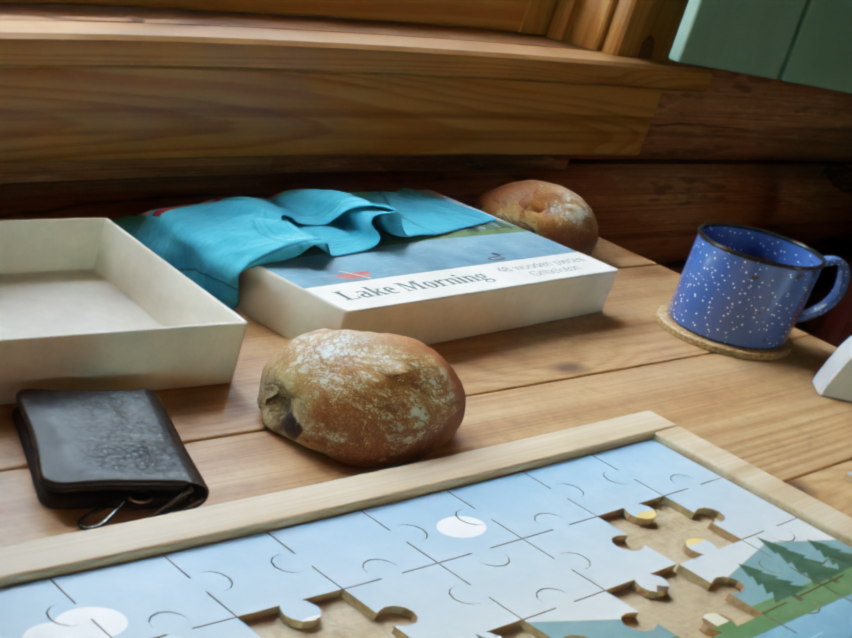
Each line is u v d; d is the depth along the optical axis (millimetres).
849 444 787
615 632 523
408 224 912
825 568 607
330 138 1006
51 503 545
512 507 612
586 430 701
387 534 567
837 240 1668
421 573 541
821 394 857
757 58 1139
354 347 647
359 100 1002
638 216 1341
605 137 1207
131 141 896
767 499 668
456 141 1092
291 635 487
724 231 946
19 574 474
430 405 642
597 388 796
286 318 774
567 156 1231
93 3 888
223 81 914
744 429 779
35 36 769
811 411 828
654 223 1367
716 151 1393
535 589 545
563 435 689
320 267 800
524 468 652
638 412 773
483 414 729
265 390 662
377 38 973
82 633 453
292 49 894
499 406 744
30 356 620
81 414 598
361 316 750
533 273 870
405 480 609
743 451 747
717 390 831
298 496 575
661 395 805
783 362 907
